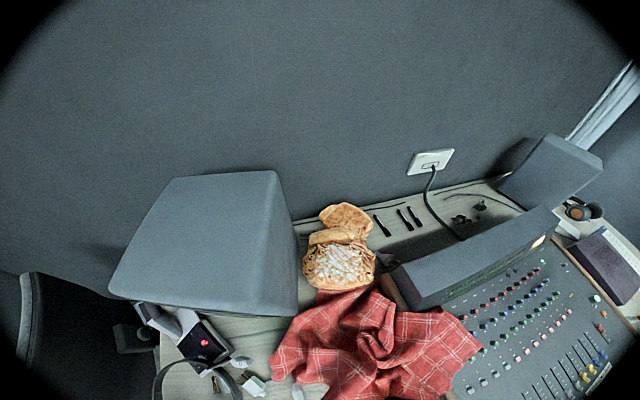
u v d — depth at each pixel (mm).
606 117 725
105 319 306
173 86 200
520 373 180
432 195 607
